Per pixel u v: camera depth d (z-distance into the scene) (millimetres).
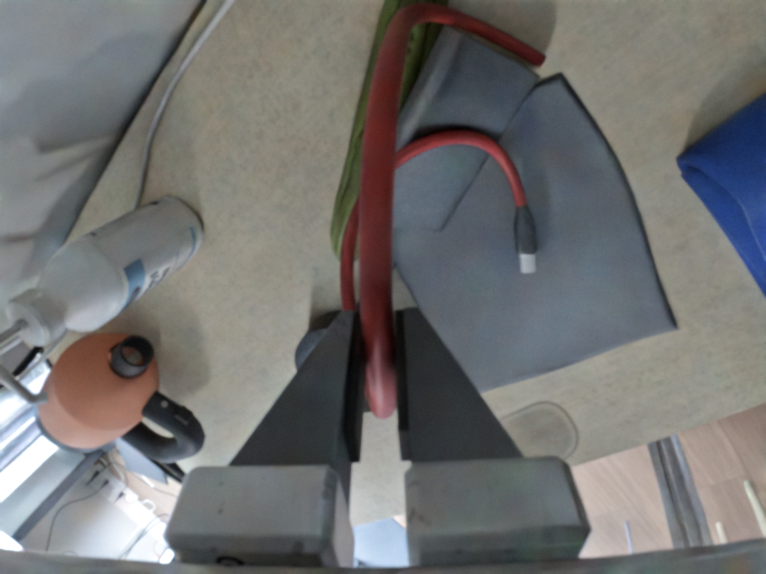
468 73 192
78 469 2153
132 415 379
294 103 264
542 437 341
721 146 192
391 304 84
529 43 213
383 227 80
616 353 286
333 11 232
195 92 279
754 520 1314
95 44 214
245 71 262
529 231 251
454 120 208
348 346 85
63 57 203
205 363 415
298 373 79
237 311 367
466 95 200
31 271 396
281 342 370
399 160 202
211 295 367
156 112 290
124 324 423
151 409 389
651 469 1328
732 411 281
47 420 377
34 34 176
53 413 365
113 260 257
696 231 233
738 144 187
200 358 413
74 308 247
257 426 68
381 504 449
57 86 217
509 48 205
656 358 279
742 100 196
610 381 298
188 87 278
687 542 550
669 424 301
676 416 296
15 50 174
